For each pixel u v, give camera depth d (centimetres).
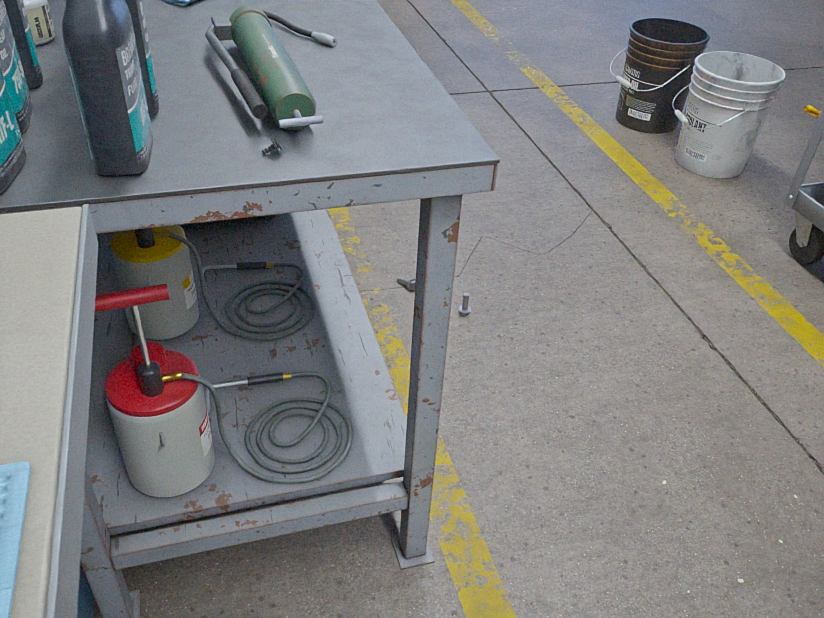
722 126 263.0
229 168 85.9
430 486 134.2
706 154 271.4
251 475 133.8
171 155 87.6
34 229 57.7
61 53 110.2
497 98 323.2
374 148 91.3
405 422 145.4
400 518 154.6
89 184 81.7
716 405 184.3
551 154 284.6
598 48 377.2
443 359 115.0
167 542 125.0
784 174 280.7
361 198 88.8
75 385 45.7
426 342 111.7
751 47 388.8
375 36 121.8
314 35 118.2
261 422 143.7
